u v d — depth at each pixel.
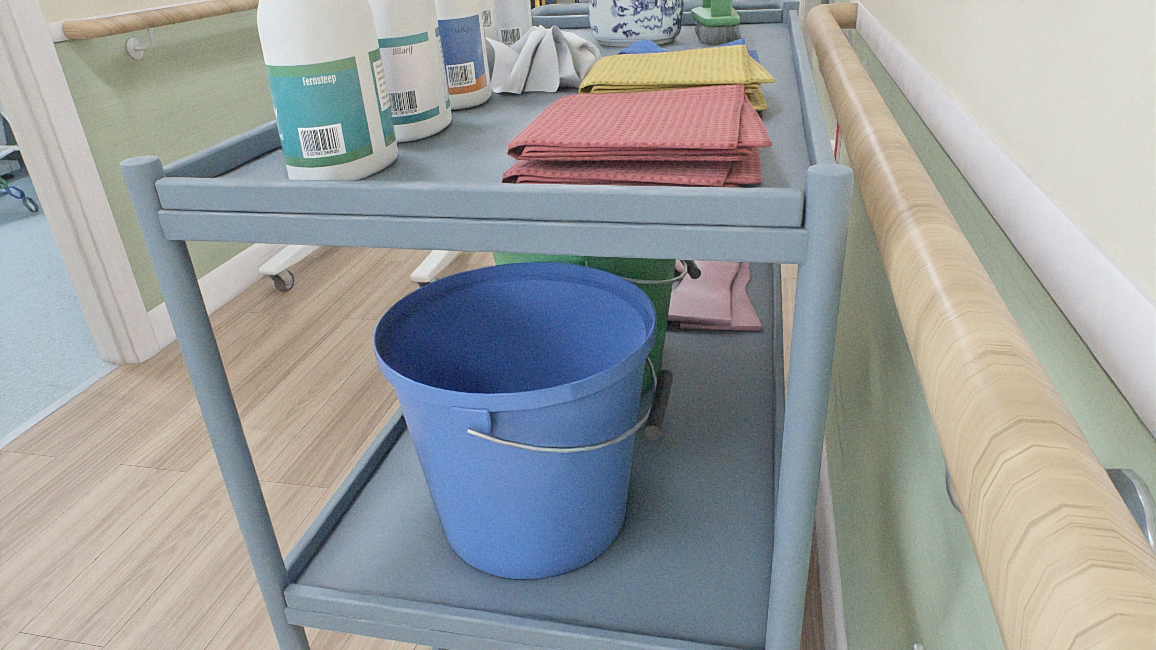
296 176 0.530
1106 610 0.184
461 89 0.729
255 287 2.670
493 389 0.810
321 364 2.164
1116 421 0.348
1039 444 0.240
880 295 0.995
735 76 0.649
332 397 2.006
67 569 1.496
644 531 0.737
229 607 1.390
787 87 0.757
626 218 0.438
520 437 0.591
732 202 0.420
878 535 0.916
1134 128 0.347
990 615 0.504
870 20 1.195
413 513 0.776
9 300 2.678
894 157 0.522
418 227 0.470
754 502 0.765
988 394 0.270
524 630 0.619
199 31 2.396
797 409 0.468
